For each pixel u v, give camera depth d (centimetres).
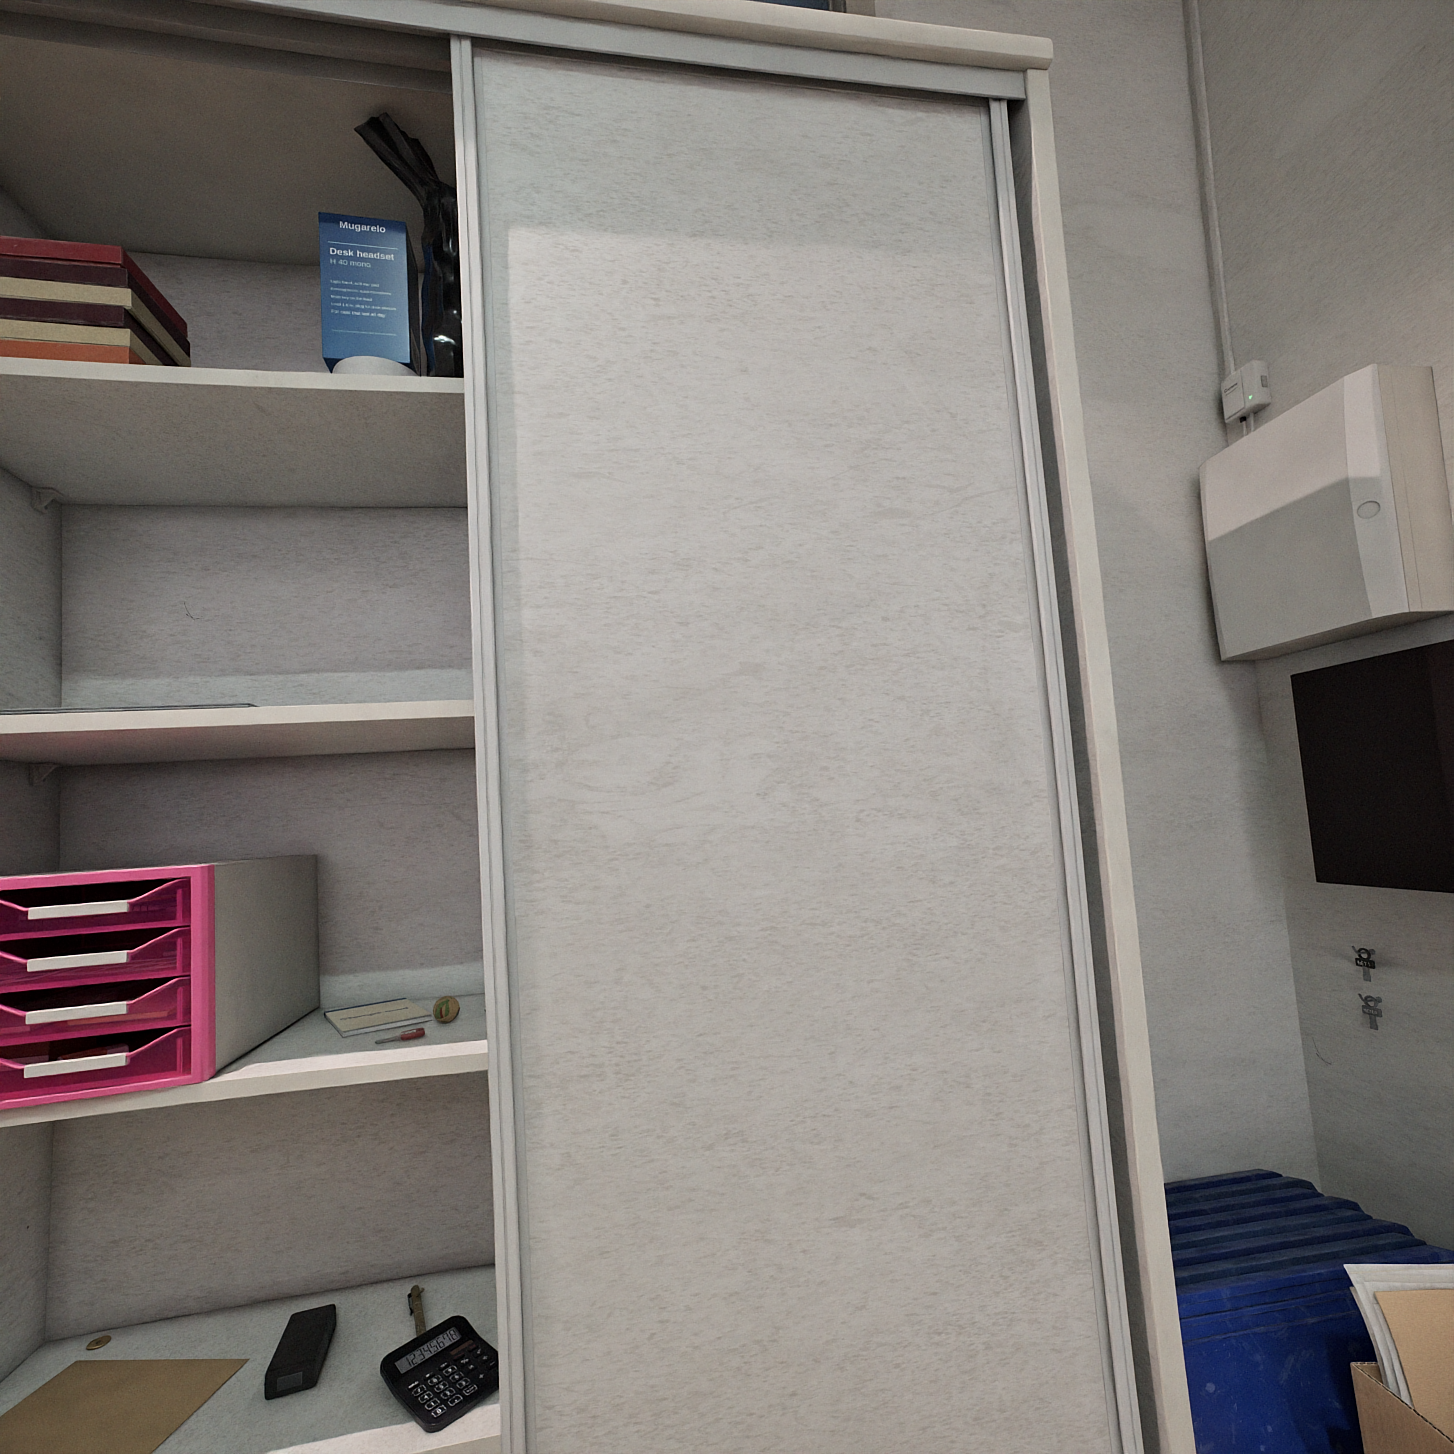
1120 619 139.2
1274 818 140.8
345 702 113.4
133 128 95.5
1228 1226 116.7
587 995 77.3
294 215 109.0
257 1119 106.4
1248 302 141.2
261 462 100.7
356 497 112.7
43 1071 73.7
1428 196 112.1
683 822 80.5
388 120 92.9
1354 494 111.0
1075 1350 82.4
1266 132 136.8
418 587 116.7
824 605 85.3
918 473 88.8
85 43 83.2
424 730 93.4
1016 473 90.9
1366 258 120.5
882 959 82.8
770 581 84.5
